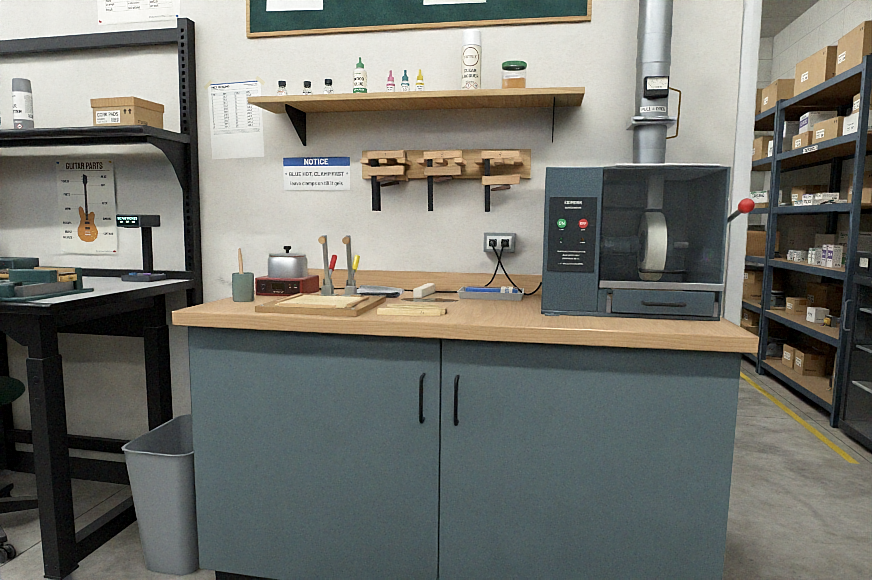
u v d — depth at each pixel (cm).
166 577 184.5
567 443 148.4
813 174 459.4
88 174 233.8
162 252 232.4
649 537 147.4
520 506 152.7
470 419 152.4
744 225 190.8
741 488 251.3
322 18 208.4
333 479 161.7
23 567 187.6
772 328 480.2
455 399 148.5
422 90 194.1
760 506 235.2
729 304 194.3
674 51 189.5
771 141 450.6
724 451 141.5
